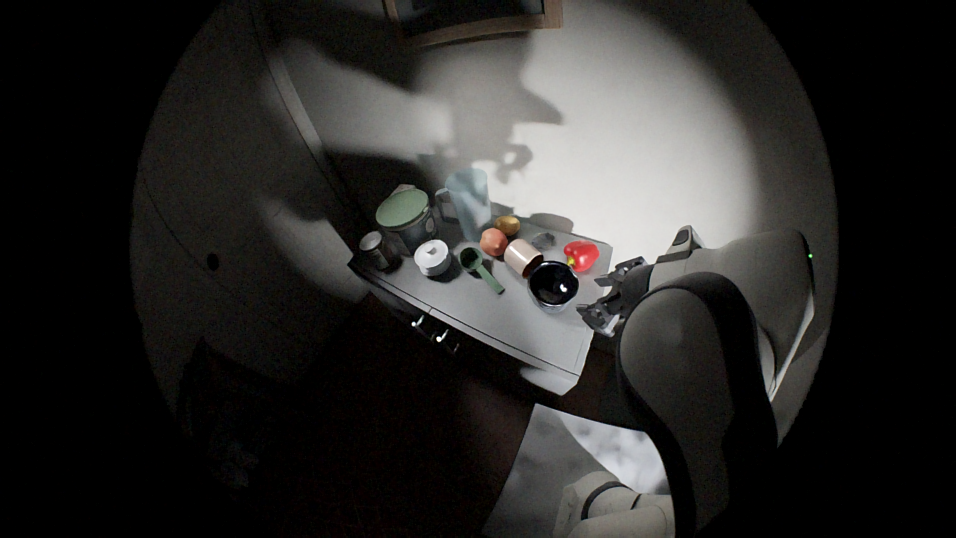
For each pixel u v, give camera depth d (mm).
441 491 821
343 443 991
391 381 1231
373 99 697
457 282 650
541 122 510
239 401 611
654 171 448
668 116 356
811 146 140
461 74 509
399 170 925
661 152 412
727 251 151
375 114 748
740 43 166
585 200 603
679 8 203
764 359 72
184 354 520
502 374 782
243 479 505
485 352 615
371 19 468
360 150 959
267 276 984
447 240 765
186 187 514
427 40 448
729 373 65
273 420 859
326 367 1316
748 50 162
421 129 704
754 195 327
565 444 484
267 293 994
